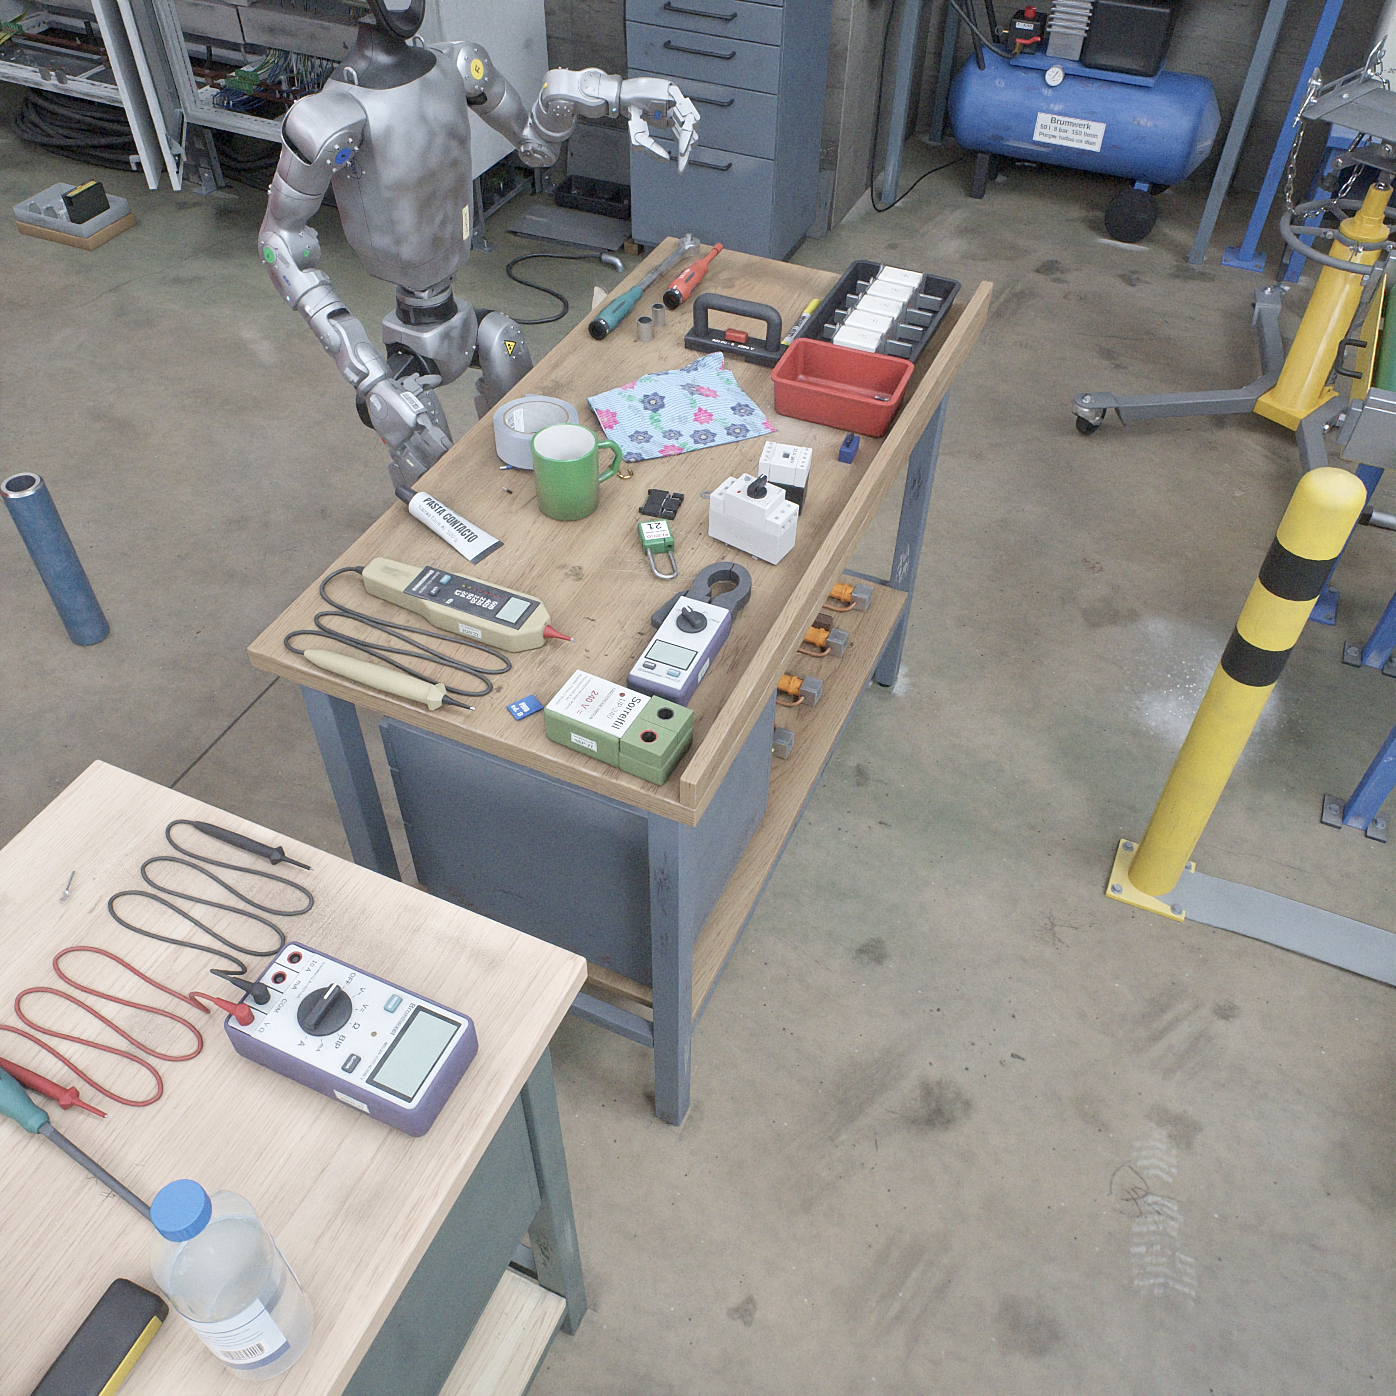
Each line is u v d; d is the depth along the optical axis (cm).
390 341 195.8
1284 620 166.8
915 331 183.6
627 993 170.6
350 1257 89.5
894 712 243.2
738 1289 168.5
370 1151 94.9
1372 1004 199.8
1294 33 374.0
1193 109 358.0
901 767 233.3
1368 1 361.6
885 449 159.5
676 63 322.5
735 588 142.3
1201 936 208.2
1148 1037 195.2
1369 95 266.6
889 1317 166.2
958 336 179.1
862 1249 172.3
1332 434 310.9
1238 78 387.6
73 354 330.1
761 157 330.8
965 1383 160.8
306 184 167.4
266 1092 98.1
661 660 132.3
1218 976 203.0
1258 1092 189.1
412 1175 93.6
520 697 133.8
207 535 278.5
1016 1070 191.1
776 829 190.0
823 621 219.8
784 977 201.9
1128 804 227.8
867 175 401.5
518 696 133.9
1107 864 218.3
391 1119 94.1
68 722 238.9
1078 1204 177.0
